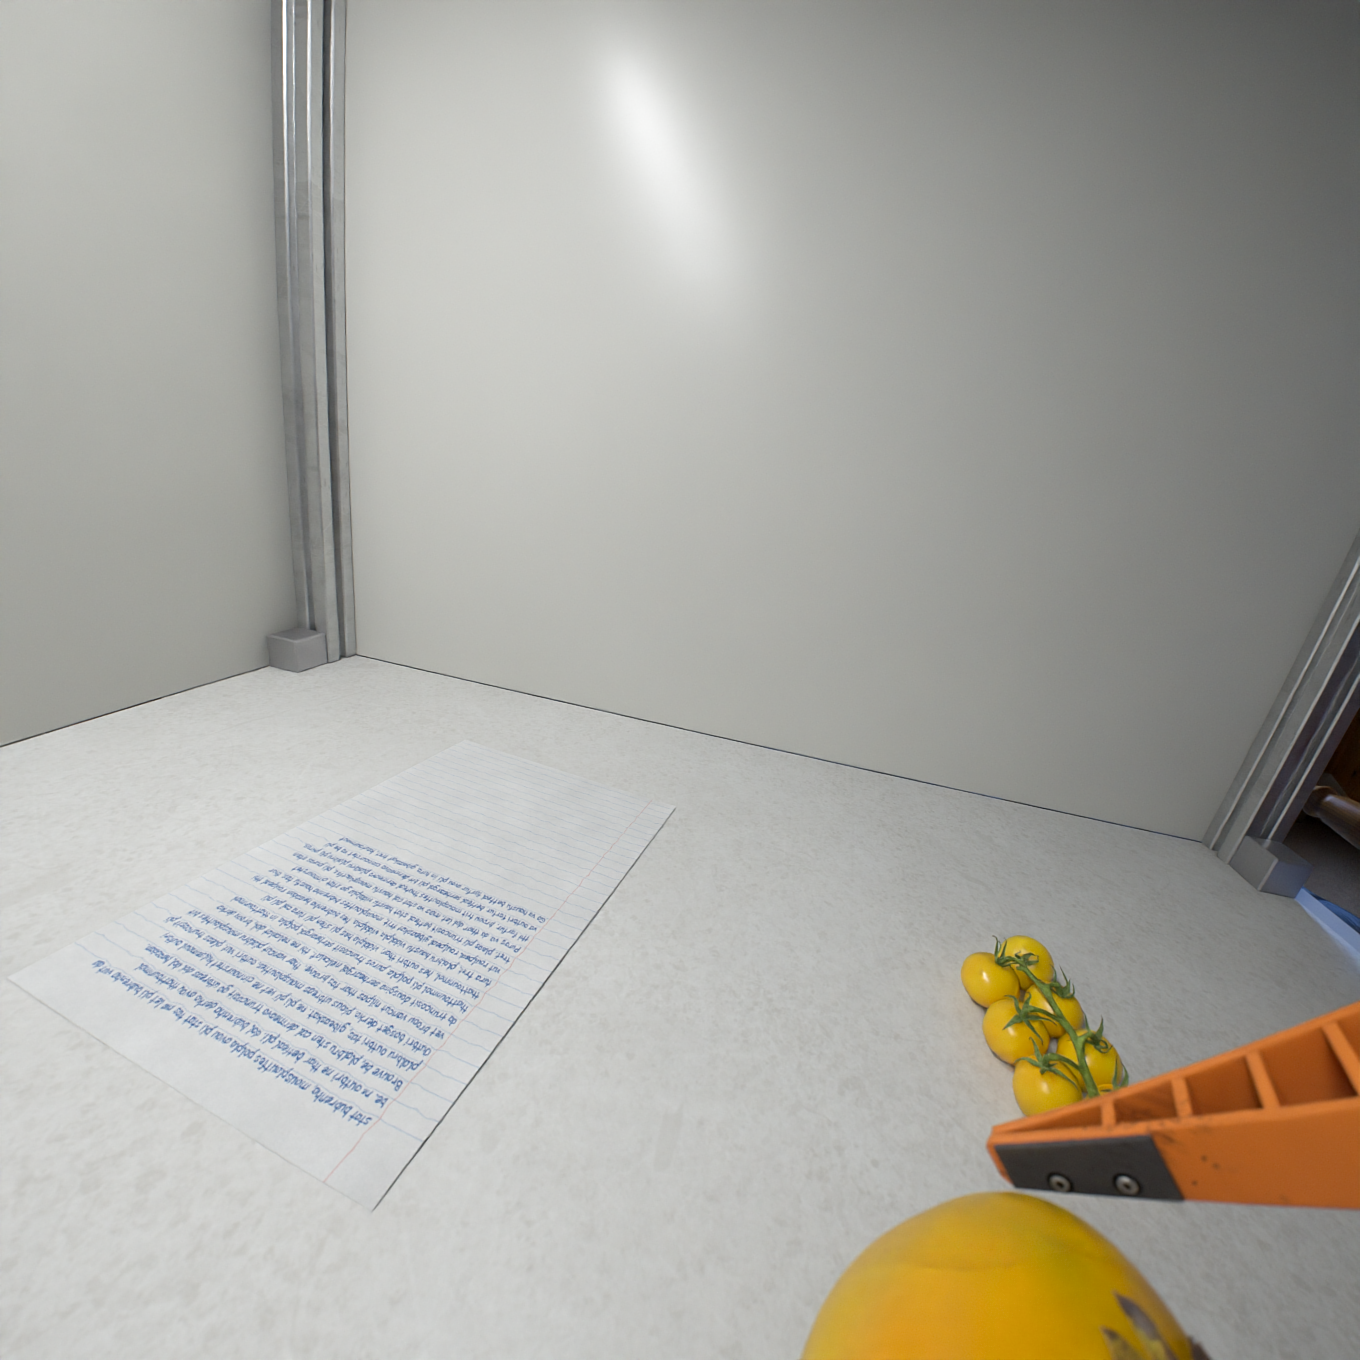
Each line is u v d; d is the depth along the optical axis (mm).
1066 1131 101
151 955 249
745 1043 265
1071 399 456
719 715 592
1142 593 491
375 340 530
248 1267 159
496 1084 227
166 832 324
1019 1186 105
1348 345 412
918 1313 75
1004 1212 89
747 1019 278
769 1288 178
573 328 500
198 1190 174
